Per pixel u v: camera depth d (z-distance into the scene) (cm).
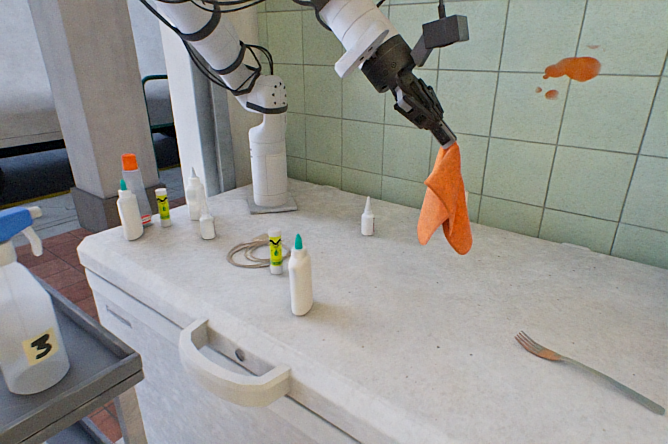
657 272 83.1
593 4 84.1
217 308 72.1
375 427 52.3
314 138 138.5
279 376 59.4
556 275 82.0
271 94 102.0
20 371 58.3
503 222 108.5
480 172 108.1
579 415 51.6
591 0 84.1
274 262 81.2
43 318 58.4
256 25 137.7
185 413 89.4
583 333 65.8
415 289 77.3
